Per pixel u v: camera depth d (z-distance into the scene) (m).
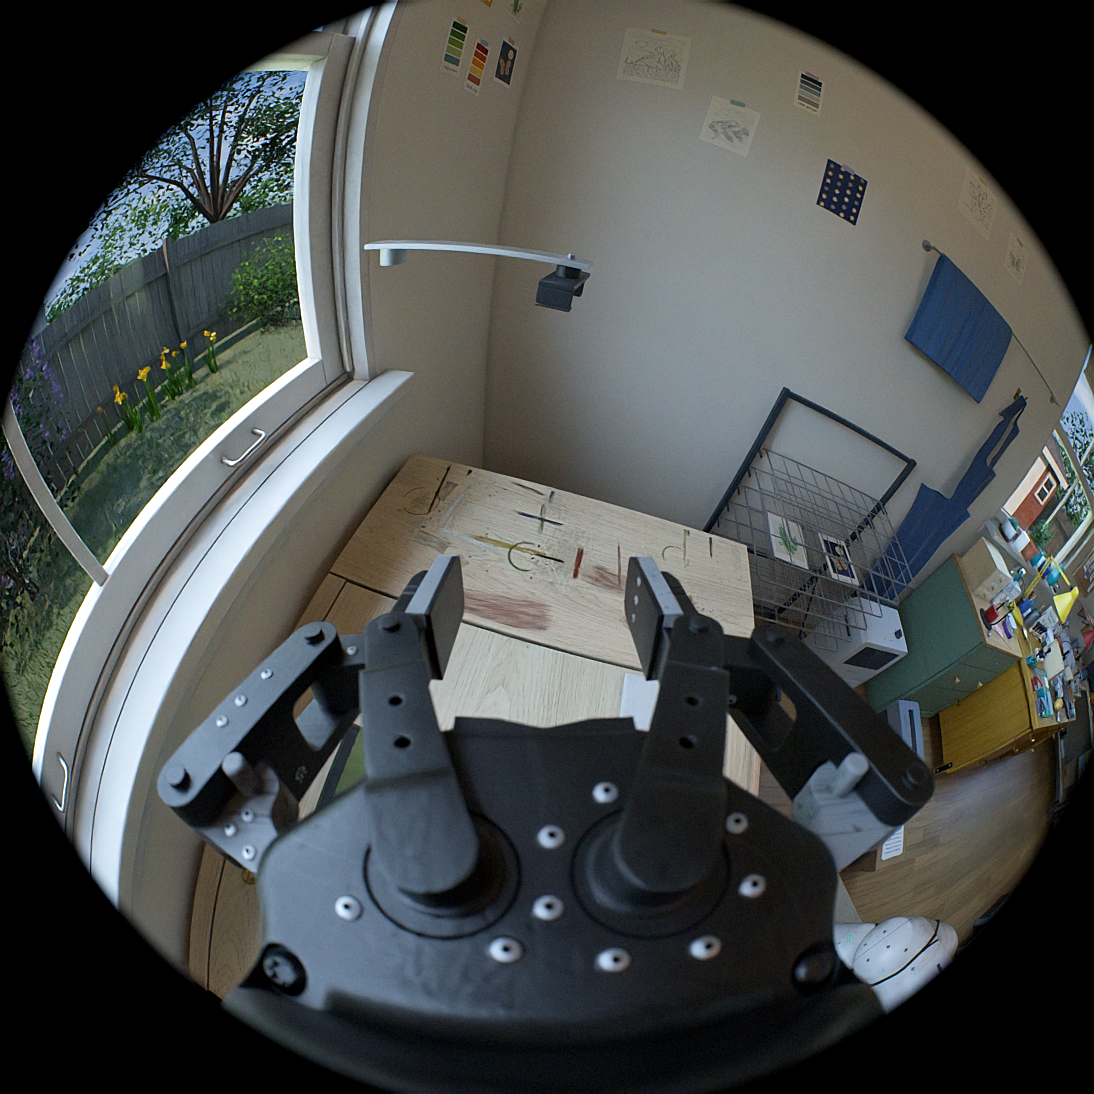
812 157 0.390
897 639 1.044
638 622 0.111
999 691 0.837
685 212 0.623
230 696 0.053
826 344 0.753
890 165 0.287
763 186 0.507
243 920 0.180
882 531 1.118
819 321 0.716
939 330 0.522
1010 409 0.538
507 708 0.462
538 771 0.051
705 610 0.604
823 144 0.345
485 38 0.195
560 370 1.033
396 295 0.501
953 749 1.008
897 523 1.068
